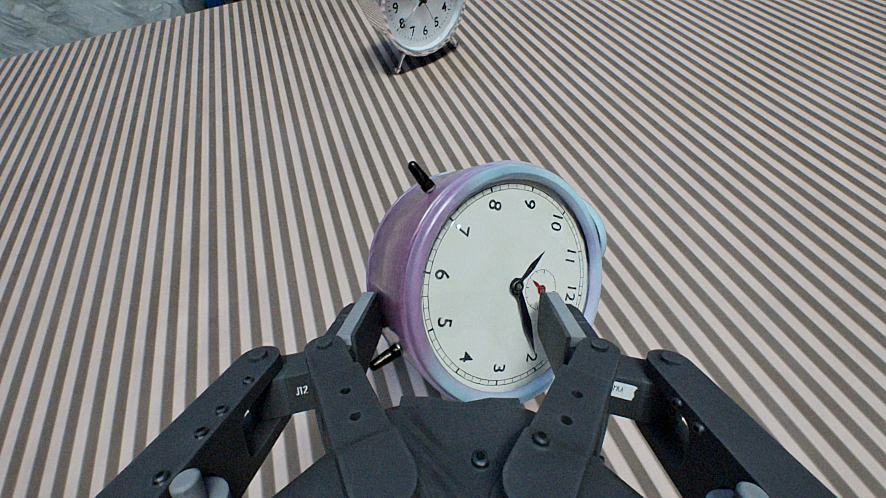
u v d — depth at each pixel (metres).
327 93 0.416
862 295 0.235
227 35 0.520
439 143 0.352
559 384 0.081
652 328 0.234
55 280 0.294
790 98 0.348
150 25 0.560
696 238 0.269
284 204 0.322
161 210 0.330
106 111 0.431
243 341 0.251
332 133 0.374
